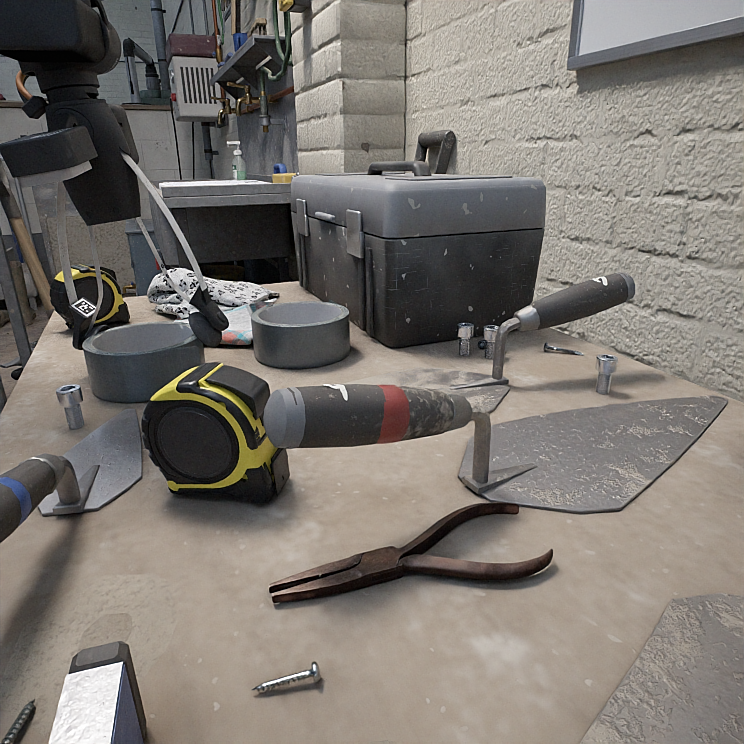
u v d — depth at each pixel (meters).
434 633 0.246
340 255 0.706
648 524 0.316
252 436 0.318
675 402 0.469
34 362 0.591
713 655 0.230
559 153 0.861
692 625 0.245
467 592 0.269
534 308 0.494
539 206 0.618
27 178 0.403
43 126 4.066
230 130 3.516
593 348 0.609
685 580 0.274
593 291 0.499
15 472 0.266
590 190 0.814
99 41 0.418
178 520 0.326
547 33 0.847
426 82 1.199
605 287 0.502
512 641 0.241
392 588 0.272
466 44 1.044
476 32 1.010
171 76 3.429
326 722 0.207
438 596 0.266
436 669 0.228
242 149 3.170
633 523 0.317
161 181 3.142
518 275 0.640
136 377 0.477
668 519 0.320
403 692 0.219
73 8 0.375
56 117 0.436
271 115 2.436
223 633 0.247
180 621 0.254
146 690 0.221
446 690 0.219
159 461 0.337
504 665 0.230
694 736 0.199
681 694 0.214
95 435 0.426
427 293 0.602
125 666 0.186
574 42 0.777
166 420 0.324
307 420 0.256
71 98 0.440
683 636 0.240
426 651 0.237
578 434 0.416
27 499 0.258
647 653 0.232
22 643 0.243
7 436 0.430
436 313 0.616
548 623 0.250
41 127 4.063
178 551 0.300
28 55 0.401
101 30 0.424
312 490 0.354
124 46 5.649
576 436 0.413
